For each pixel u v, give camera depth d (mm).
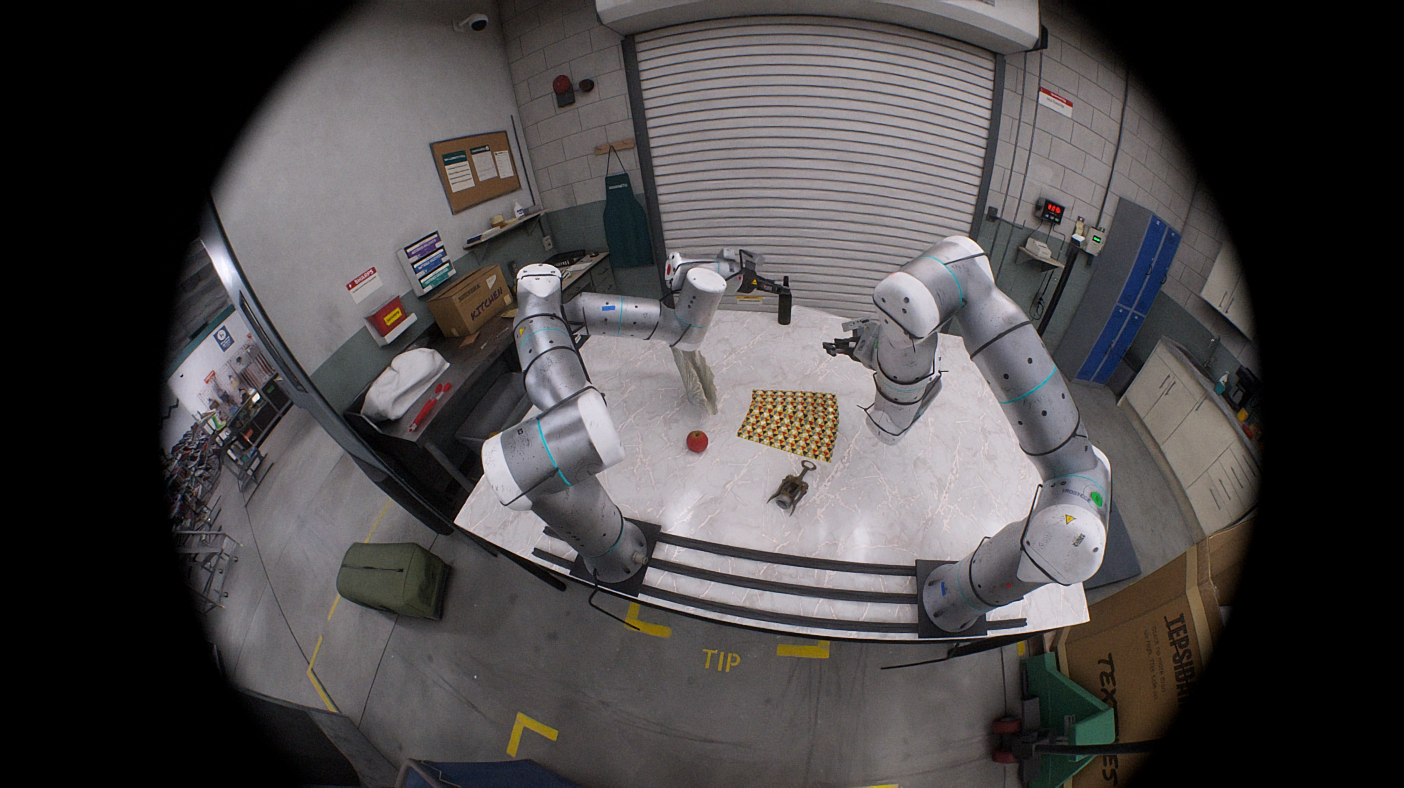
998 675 802
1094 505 220
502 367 2160
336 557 1340
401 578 1002
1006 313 292
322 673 726
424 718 780
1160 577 337
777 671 1042
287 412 3386
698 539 739
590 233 2415
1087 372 1819
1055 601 456
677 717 936
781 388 1085
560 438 399
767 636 1149
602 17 892
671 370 1208
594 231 2398
